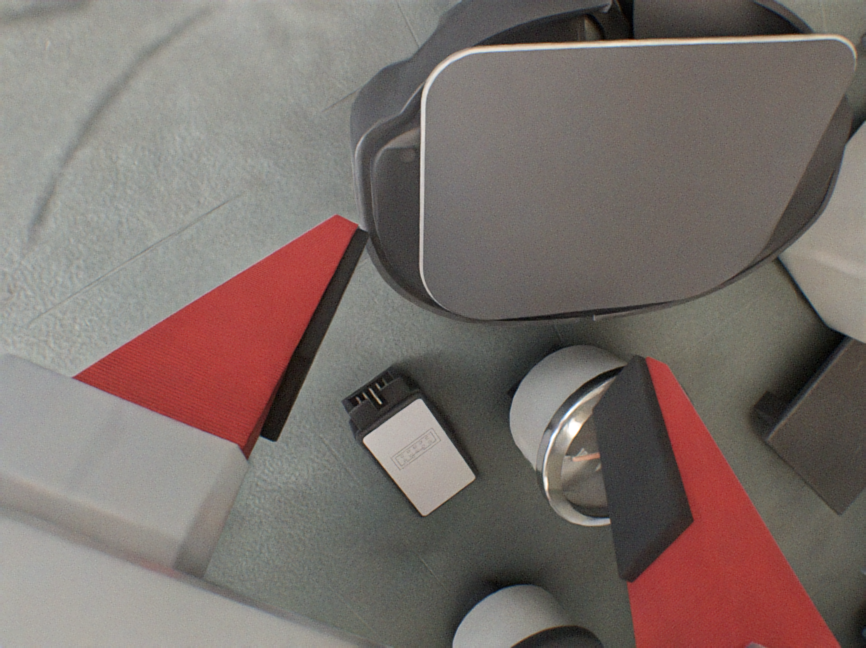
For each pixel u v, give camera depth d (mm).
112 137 166
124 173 170
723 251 192
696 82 148
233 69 171
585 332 247
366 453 218
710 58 144
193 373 56
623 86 145
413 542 253
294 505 227
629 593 78
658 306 208
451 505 253
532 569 284
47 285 173
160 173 173
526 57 136
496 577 277
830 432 295
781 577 69
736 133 161
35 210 165
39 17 151
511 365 239
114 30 157
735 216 182
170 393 53
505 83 140
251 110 176
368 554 247
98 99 162
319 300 73
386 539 248
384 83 164
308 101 180
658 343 262
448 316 194
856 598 407
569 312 208
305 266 77
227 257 188
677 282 199
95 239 173
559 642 239
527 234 174
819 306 270
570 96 145
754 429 305
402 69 163
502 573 278
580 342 247
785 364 297
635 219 176
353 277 204
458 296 187
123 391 51
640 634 73
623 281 195
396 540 250
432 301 191
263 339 63
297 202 189
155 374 54
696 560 70
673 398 92
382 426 214
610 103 148
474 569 271
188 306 63
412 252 175
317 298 73
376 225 166
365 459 231
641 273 193
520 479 262
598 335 249
